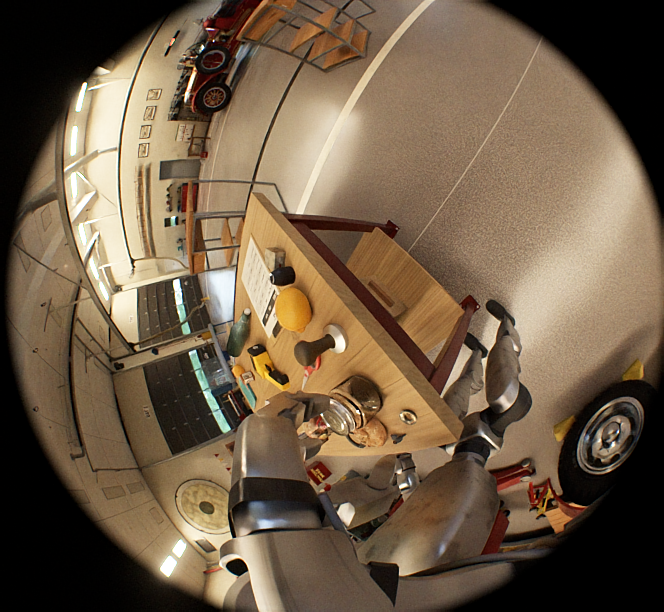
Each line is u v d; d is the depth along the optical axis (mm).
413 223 1002
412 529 120
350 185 1226
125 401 3793
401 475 366
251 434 77
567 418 399
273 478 53
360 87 866
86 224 2743
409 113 760
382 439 307
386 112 849
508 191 583
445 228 882
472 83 405
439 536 85
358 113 977
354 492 70
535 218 523
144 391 4698
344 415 263
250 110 2057
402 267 896
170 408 4991
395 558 74
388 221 1104
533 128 324
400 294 938
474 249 800
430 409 247
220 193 3605
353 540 1582
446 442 231
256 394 1077
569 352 460
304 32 445
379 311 464
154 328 6644
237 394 6392
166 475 2973
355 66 785
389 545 105
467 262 843
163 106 2547
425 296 845
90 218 2942
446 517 114
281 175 1763
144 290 7365
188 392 5906
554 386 519
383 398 313
